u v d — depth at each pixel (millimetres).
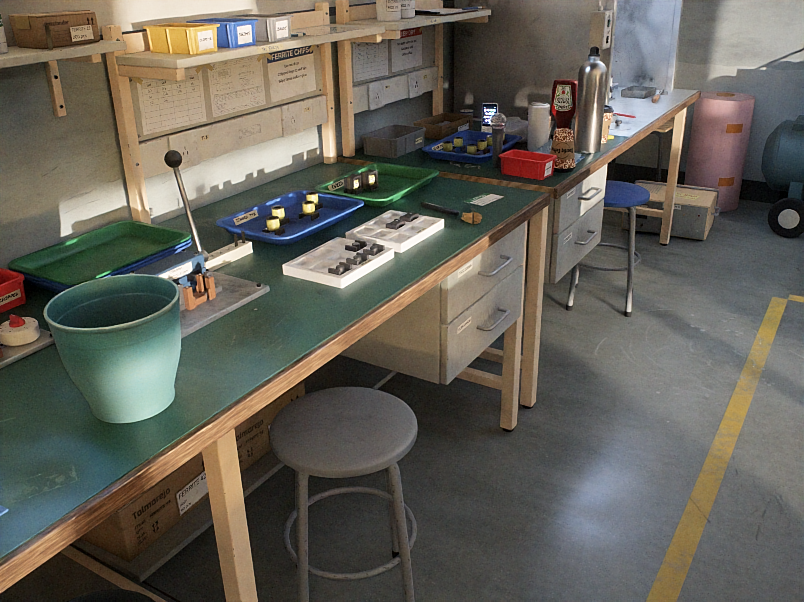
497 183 2181
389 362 1856
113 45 1472
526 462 2203
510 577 1799
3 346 1269
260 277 1551
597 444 2275
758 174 4341
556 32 2671
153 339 1021
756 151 4302
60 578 1560
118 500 951
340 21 2269
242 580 1297
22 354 1252
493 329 1963
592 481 2118
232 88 1953
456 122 2679
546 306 3156
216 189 2042
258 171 2169
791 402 2460
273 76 2075
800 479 2103
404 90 2635
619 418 2398
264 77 2046
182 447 1031
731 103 3964
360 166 2331
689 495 2054
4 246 1556
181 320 1348
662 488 2083
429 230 1752
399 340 1813
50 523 886
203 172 1989
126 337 993
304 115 2205
